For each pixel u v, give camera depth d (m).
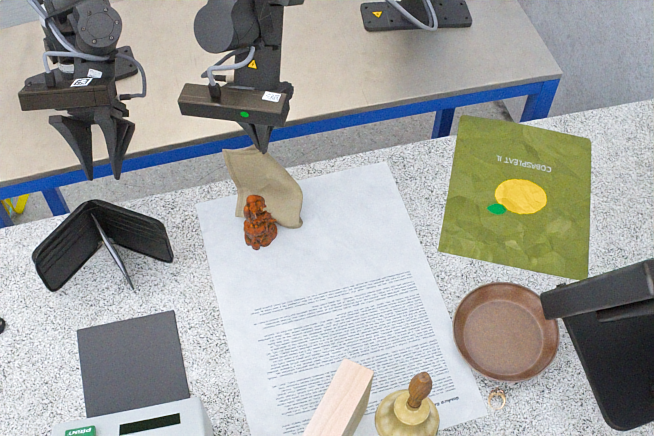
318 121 1.201
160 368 0.939
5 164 1.125
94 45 0.870
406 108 1.230
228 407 0.918
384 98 1.206
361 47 1.272
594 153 1.155
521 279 1.025
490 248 1.052
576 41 1.872
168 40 1.280
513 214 1.085
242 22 0.802
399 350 0.964
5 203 2.195
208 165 2.282
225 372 0.944
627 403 0.906
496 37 1.296
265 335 0.974
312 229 1.068
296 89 1.214
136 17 1.317
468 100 1.254
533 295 0.987
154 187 2.233
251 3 0.808
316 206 1.090
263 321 0.986
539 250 1.051
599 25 1.737
